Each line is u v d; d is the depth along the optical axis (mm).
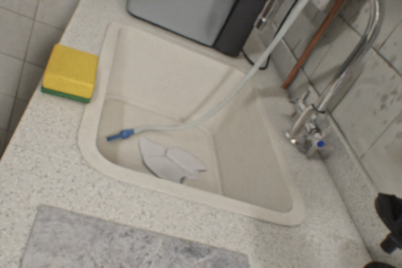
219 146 970
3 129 1495
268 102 910
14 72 1362
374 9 658
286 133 808
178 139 960
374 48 783
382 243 454
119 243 426
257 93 912
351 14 890
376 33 679
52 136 515
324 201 682
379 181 667
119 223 452
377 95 734
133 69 947
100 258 402
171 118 1020
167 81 973
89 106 593
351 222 668
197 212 523
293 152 773
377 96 734
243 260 486
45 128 521
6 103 1429
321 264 550
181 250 456
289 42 1130
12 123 1480
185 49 934
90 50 735
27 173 450
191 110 1023
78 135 532
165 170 836
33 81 1387
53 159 484
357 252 609
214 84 990
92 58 639
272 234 554
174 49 931
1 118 1464
